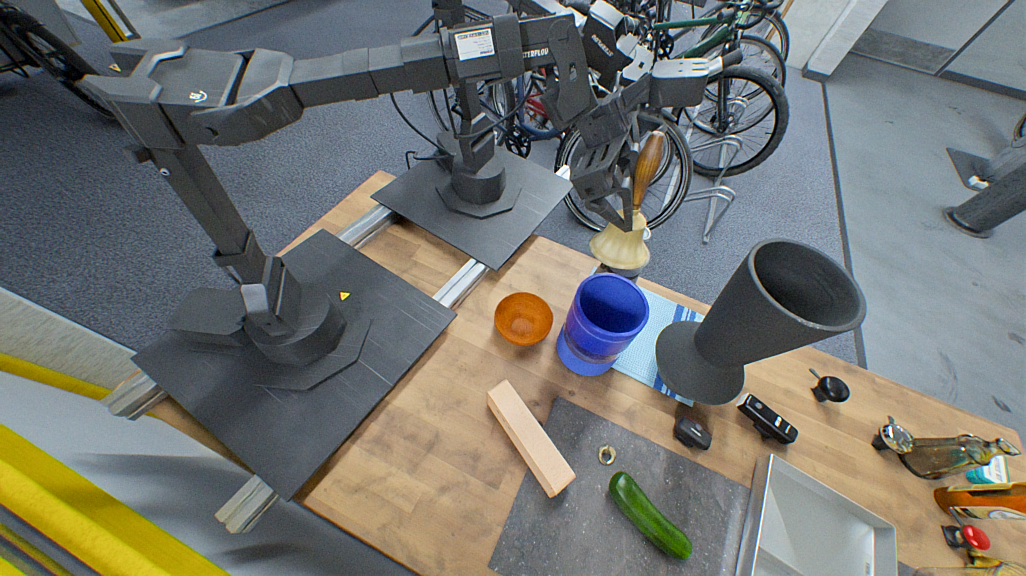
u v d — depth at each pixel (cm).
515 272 81.0
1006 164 276.9
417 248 81.8
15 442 45.7
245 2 322.9
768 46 225.1
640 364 70.8
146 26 279.0
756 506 56.3
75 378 97.1
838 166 275.6
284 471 50.3
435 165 92.2
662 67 31.3
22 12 168.5
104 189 182.3
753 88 339.9
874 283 206.0
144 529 42.0
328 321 56.7
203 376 56.3
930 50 399.7
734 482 60.2
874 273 210.8
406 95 265.0
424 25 59.7
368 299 67.5
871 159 287.3
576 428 62.3
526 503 55.0
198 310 56.8
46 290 148.5
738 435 65.2
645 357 71.8
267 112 27.8
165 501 59.2
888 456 66.1
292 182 200.2
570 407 64.3
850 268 210.8
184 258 164.5
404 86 30.5
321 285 67.1
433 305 68.3
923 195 265.2
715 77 204.2
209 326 55.5
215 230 37.9
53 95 219.6
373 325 64.5
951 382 172.7
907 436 62.8
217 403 54.3
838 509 59.2
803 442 65.8
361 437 58.0
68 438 62.9
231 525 46.7
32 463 42.9
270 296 47.1
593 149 36.9
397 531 51.5
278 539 70.1
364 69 28.8
